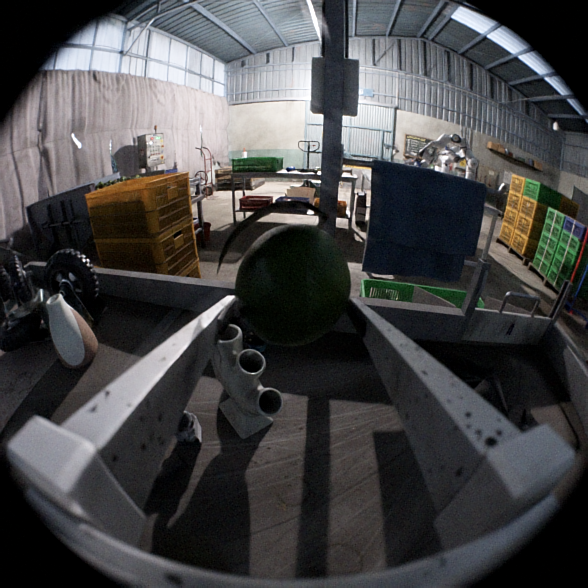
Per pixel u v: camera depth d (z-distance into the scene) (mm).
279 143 6776
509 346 441
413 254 442
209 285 500
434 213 375
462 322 437
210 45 4107
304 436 309
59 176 2072
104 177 2690
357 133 6201
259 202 3195
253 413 245
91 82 1855
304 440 304
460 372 391
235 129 6686
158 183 1099
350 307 120
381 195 378
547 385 326
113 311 523
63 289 389
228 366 261
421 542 164
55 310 310
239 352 257
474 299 408
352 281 2139
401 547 164
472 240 381
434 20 2912
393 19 3201
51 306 302
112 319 497
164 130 4045
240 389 251
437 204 364
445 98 5057
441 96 5060
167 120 3965
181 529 179
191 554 153
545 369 363
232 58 5337
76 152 2215
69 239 1617
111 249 1272
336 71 280
